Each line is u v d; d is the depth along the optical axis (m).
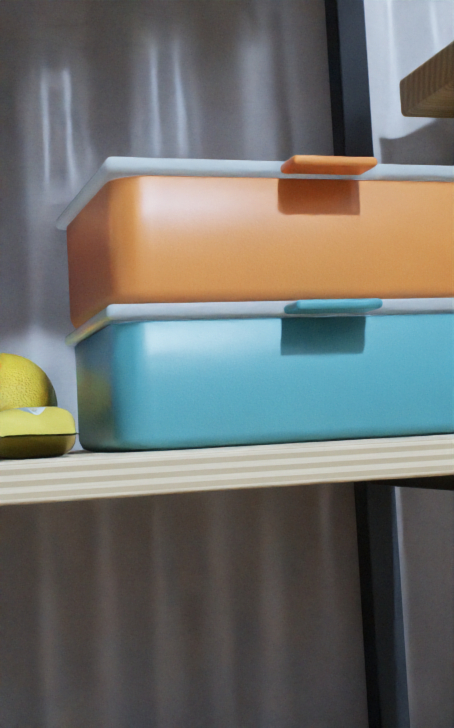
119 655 0.742
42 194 0.738
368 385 0.503
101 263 0.504
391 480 0.717
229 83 0.784
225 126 0.783
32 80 0.742
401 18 0.836
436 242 0.523
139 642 0.739
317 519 0.790
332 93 0.785
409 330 0.511
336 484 0.790
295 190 0.503
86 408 0.551
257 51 0.790
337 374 0.500
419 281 0.518
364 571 0.757
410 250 0.518
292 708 0.758
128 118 0.760
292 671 0.760
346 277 0.507
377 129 0.822
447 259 0.524
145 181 0.482
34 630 0.716
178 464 0.426
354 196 0.512
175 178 0.486
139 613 0.740
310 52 0.812
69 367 0.742
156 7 0.775
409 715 0.788
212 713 0.756
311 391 0.495
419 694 0.799
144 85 0.763
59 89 0.756
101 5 0.770
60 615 0.719
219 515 0.769
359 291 0.509
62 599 0.721
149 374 0.476
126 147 0.759
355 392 0.501
